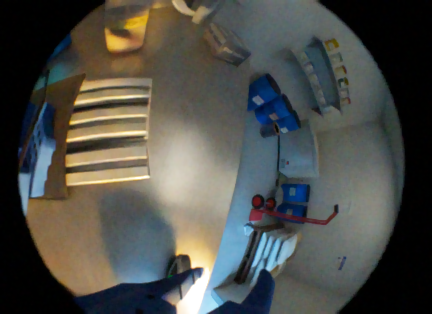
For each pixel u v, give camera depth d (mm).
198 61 162
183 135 139
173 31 132
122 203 93
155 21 103
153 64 116
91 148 76
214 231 150
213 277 1061
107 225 78
